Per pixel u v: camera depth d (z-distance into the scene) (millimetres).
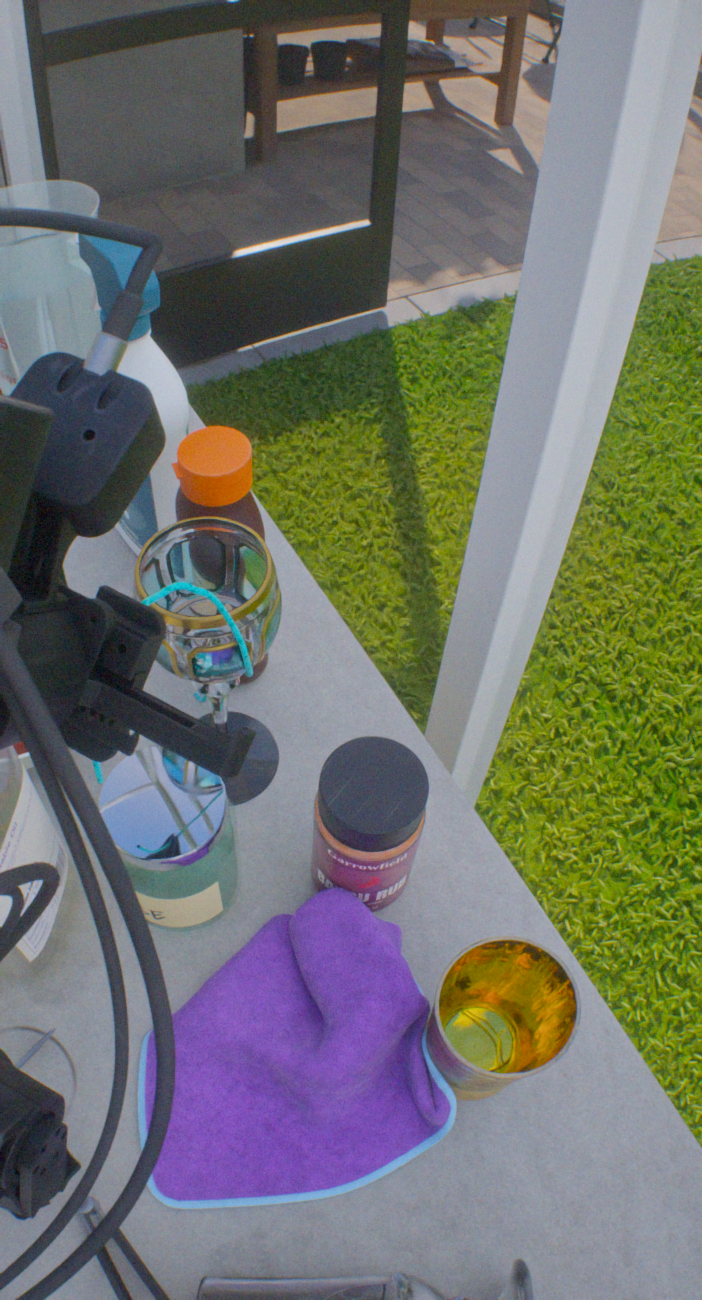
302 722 681
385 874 539
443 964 581
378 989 500
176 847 504
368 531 1982
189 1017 532
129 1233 477
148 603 413
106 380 279
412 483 2073
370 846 507
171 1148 504
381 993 498
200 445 554
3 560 229
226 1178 497
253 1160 503
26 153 1567
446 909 603
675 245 2832
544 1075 538
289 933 559
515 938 474
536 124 3394
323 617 735
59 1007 557
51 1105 418
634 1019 1405
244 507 577
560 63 374
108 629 314
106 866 253
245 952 562
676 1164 501
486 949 483
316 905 548
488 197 2935
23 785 478
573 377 500
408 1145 510
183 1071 523
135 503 696
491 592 672
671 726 1718
